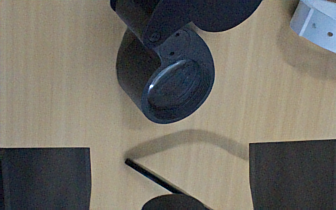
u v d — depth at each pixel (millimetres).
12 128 359
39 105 360
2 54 341
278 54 408
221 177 427
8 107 353
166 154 404
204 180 422
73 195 219
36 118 362
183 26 344
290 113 429
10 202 173
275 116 425
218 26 350
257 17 392
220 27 351
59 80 359
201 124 405
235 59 397
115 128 383
